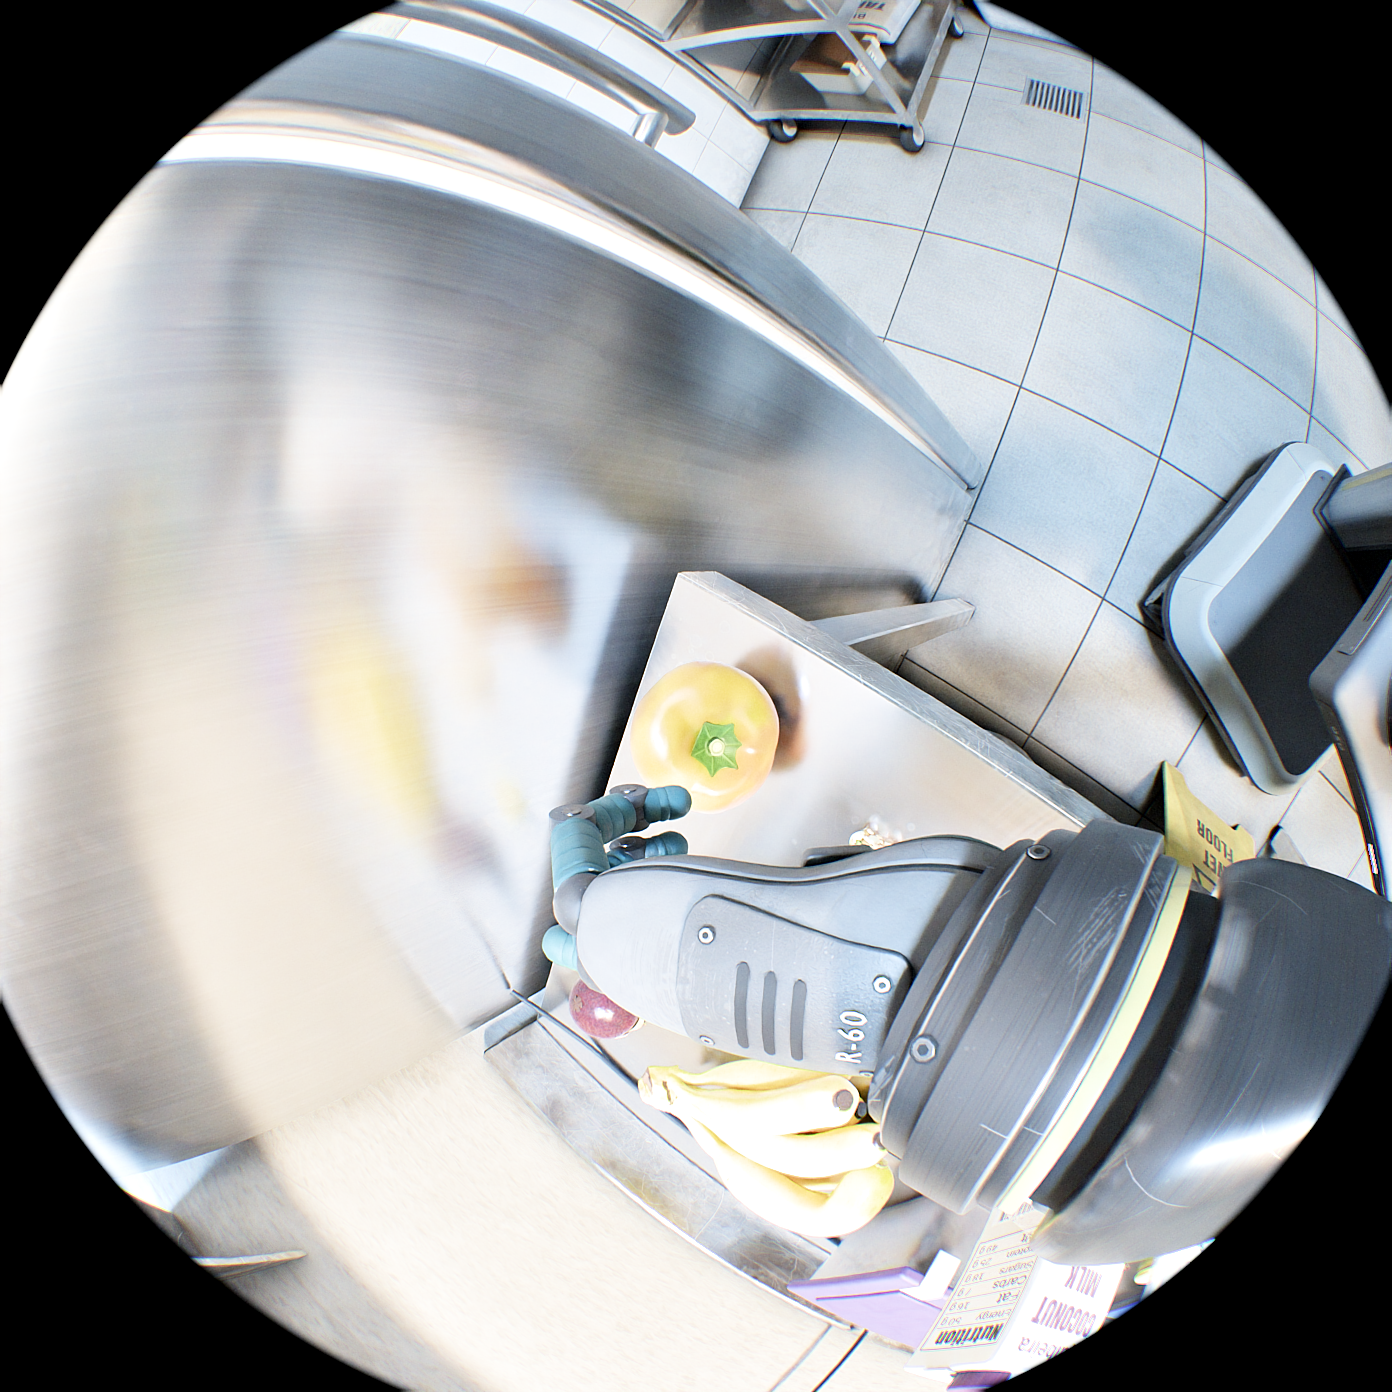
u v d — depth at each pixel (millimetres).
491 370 192
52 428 63
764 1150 299
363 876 281
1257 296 410
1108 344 687
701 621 327
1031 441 842
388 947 329
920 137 701
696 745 280
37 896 98
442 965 395
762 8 405
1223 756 702
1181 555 708
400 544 207
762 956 84
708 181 936
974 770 246
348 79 61
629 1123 481
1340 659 224
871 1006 74
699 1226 383
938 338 892
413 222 126
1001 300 788
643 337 237
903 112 603
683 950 91
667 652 346
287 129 66
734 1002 85
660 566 351
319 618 193
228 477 133
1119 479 754
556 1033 543
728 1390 197
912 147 721
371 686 231
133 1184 131
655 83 647
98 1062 127
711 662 281
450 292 157
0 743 77
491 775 331
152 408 95
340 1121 372
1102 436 753
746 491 375
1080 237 630
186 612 142
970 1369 66
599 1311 280
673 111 177
